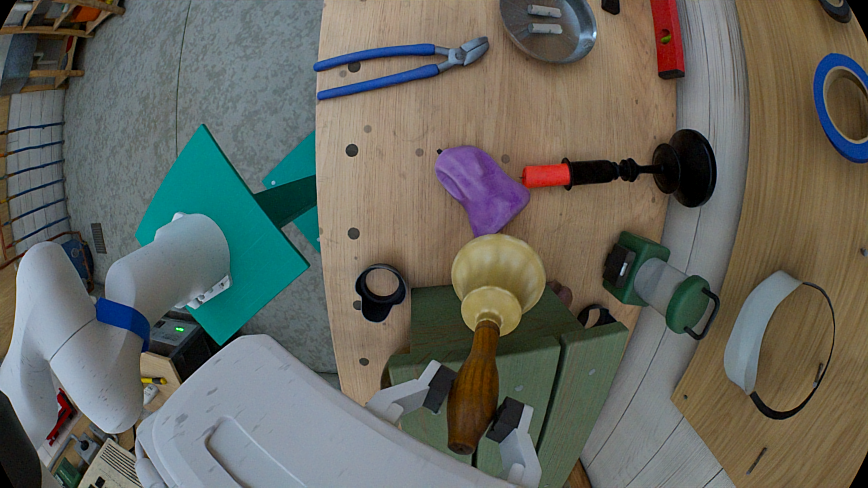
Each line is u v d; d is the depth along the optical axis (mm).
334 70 347
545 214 430
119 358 186
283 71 1080
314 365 1593
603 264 465
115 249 1267
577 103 376
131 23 780
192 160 408
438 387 123
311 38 1040
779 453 101
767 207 205
